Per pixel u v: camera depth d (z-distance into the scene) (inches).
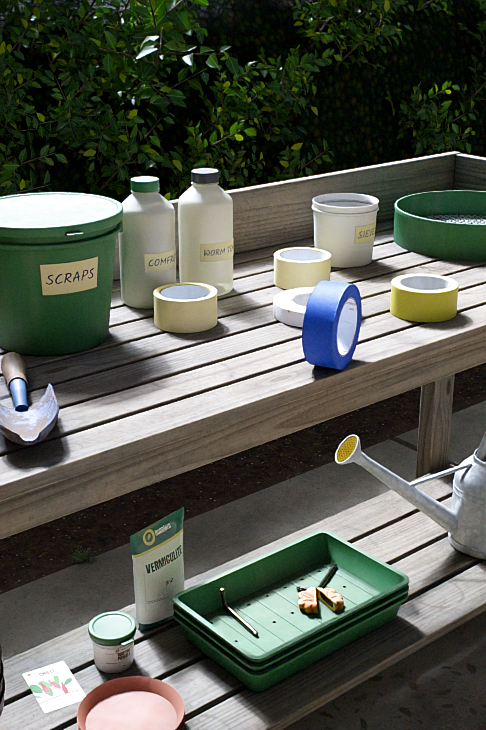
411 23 147.10
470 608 78.16
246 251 79.28
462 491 83.70
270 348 59.79
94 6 120.63
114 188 120.24
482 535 83.57
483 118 157.97
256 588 78.12
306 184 81.09
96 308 58.86
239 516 106.98
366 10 142.73
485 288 70.41
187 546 101.58
